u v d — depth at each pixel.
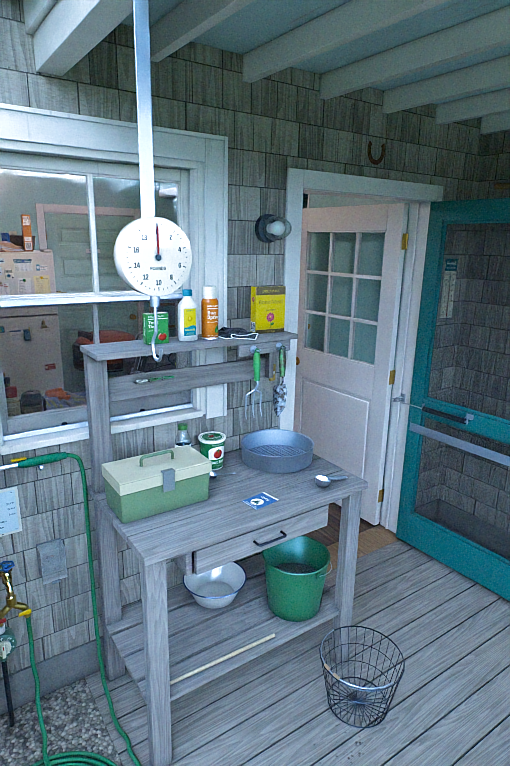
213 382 2.151
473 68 2.018
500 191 2.833
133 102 1.775
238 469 2.163
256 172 2.108
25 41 1.559
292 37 1.718
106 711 2.035
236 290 2.185
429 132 2.615
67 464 1.941
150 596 1.618
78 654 2.147
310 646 2.383
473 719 2.033
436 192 2.725
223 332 2.083
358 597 2.719
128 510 1.721
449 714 2.053
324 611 2.206
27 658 2.033
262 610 2.205
